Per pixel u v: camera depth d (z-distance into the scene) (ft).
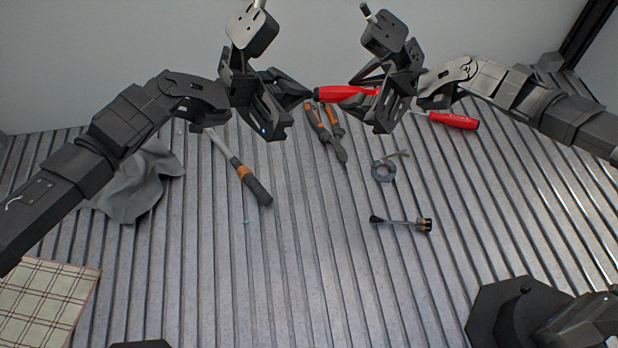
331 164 2.802
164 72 1.360
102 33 2.469
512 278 2.274
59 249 2.516
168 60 2.710
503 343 2.022
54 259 2.522
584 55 3.098
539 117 1.315
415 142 2.882
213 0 2.400
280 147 2.906
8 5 2.239
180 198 2.692
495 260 2.369
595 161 2.769
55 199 1.069
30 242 1.036
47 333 2.227
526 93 1.374
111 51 2.584
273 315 2.244
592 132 1.201
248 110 1.622
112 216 2.566
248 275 2.401
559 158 2.758
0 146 2.971
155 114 1.215
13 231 1.002
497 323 2.098
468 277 2.318
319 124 2.921
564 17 2.927
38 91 2.759
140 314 2.270
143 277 2.392
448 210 2.610
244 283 2.348
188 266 2.420
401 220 2.539
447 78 1.553
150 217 2.621
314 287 2.319
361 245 2.496
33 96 2.788
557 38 3.090
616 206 2.537
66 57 2.571
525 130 2.905
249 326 2.211
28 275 2.422
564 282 2.281
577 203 2.576
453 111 3.038
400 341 2.139
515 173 2.703
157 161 2.840
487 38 2.982
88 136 1.167
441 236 2.468
